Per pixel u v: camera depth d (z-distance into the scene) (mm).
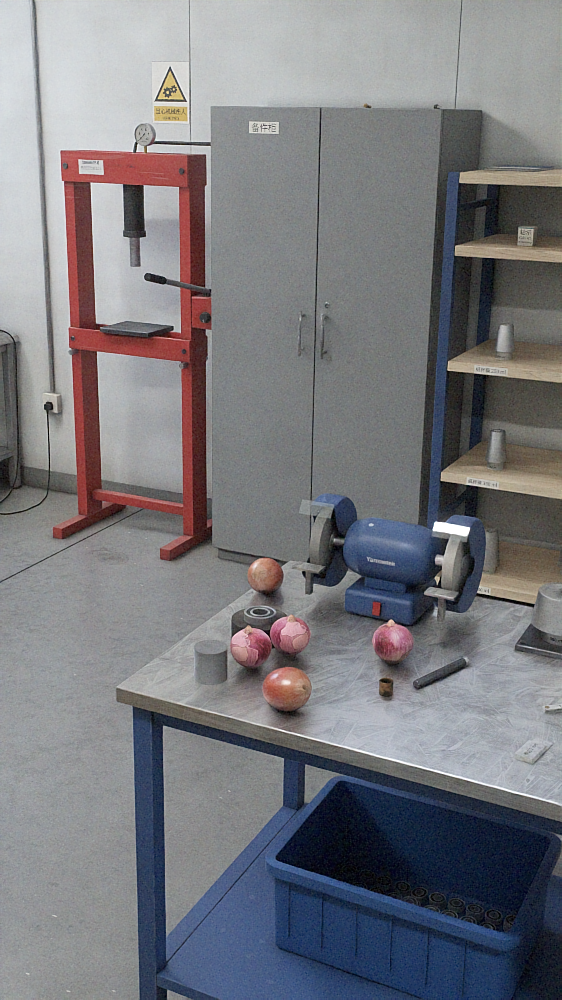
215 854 2954
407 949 2157
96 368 5135
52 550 4973
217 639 2238
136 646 4092
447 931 2084
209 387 5197
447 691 2051
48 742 3463
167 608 4409
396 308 4214
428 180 4033
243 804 3168
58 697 3728
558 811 1726
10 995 2481
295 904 2247
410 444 4337
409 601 2294
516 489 4148
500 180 3876
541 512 4668
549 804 1730
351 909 2189
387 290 4210
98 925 2693
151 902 2181
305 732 1907
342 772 1915
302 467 4569
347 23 4475
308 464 4553
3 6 5127
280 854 2274
